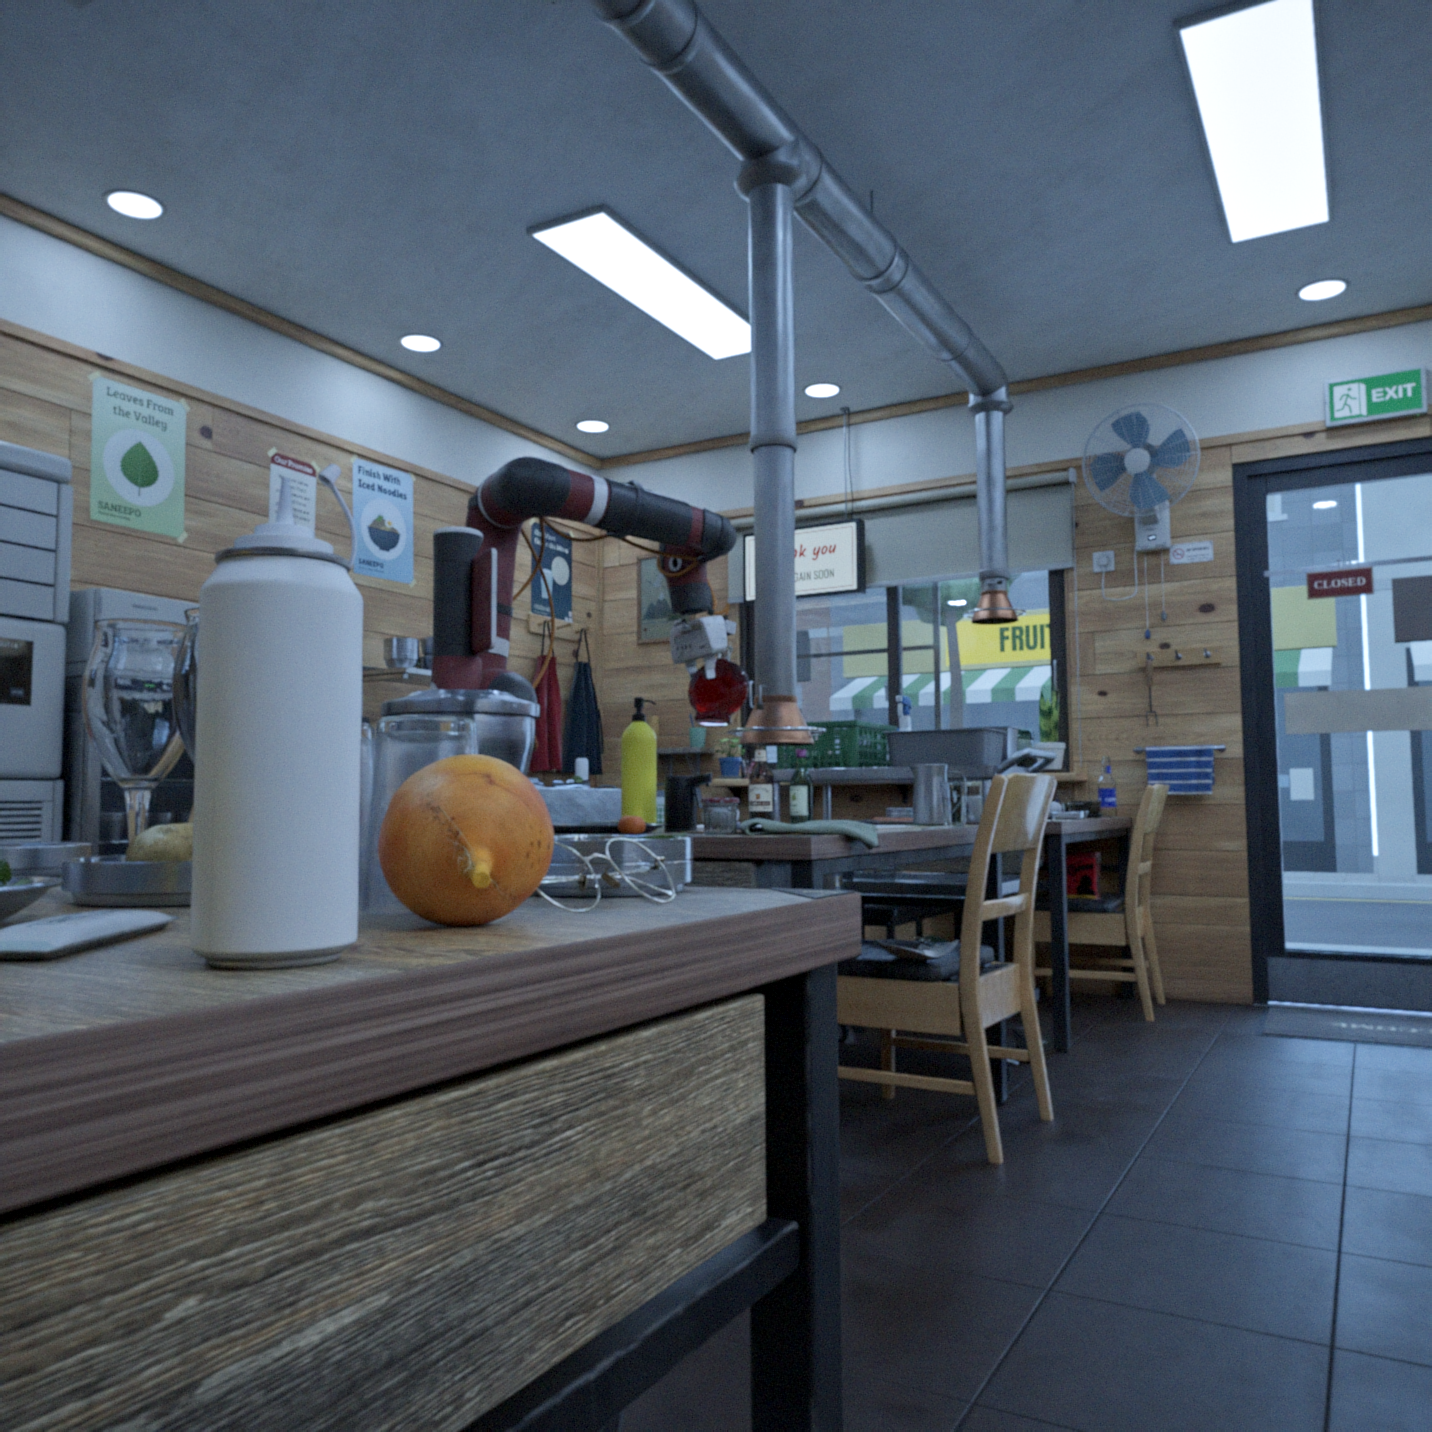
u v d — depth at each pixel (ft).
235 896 1.281
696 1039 1.842
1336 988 14.183
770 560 8.911
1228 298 13.730
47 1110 0.927
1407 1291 6.024
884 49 9.169
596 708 19.346
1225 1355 5.334
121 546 12.289
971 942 8.387
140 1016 1.012
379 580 15.484
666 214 11.693
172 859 2.253
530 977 1.458
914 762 10.942
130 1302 1.002
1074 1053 11.784
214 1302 1.072
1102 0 8.632
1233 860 14.737
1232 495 15.012
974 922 8.384
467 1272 1.365
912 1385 5.071
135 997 1.114
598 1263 1.591
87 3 8.540
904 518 17.171
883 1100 9.951
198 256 12.531
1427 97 9.854
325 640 1.336
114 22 8.813
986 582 14.321
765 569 8.921
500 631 6.968
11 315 11.397
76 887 2.144
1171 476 14.415
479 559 6.198
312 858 1.310
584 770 17.081
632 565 19.606
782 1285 2.263
